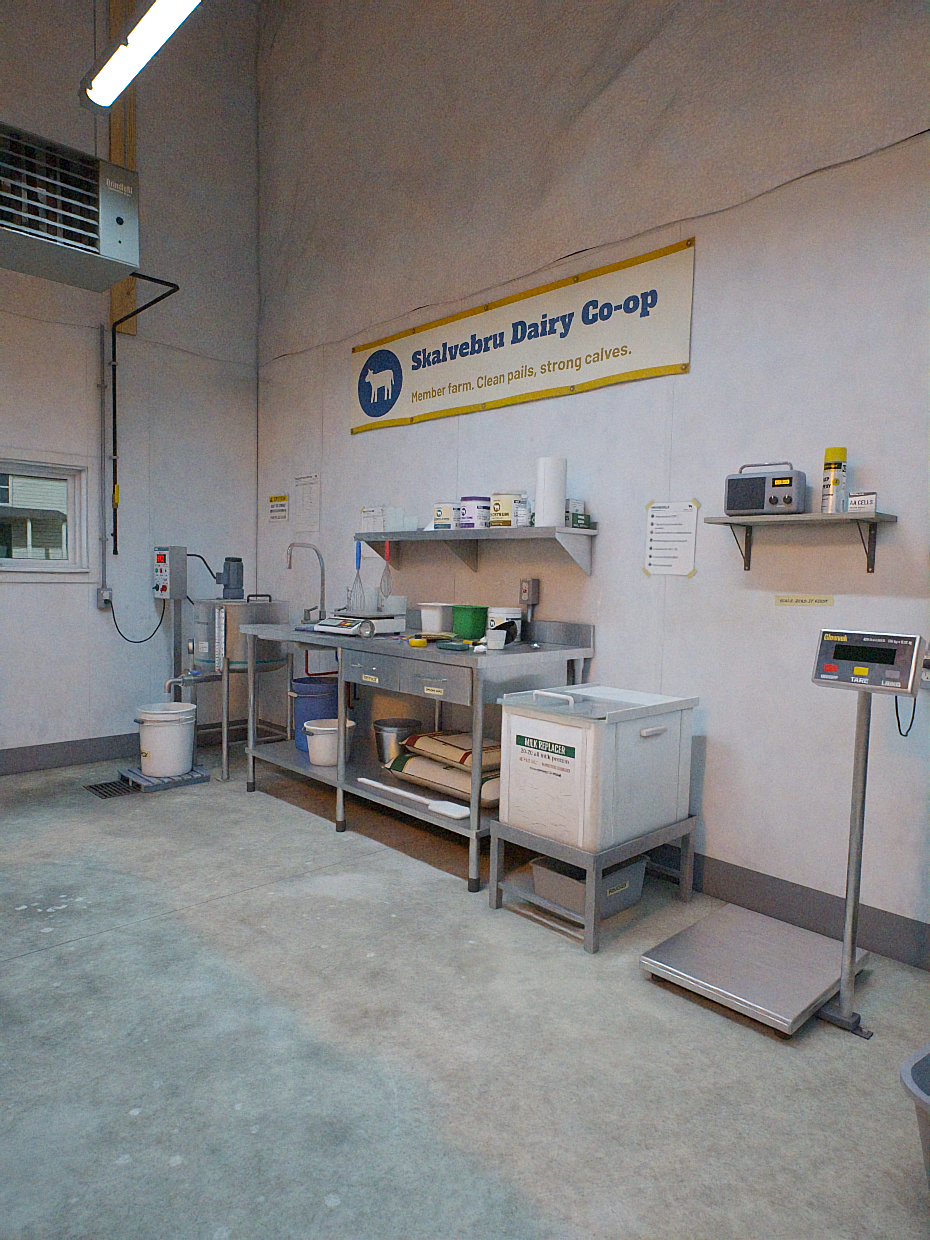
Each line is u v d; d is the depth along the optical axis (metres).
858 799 2.045
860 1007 2.197
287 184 4.862
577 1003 2.181
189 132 4.796
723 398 2.843
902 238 2.402
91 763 4.653
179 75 4.722
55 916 2.634
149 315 4.708
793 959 2.308
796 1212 1.479
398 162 4.118
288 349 4.946
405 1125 1.684
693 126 2.831
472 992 2.224
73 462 4.478
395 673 3.172
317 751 3.781
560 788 2.551
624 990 2.256
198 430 4.995
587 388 3.270
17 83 4.132
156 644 4.899
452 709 3.955
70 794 4.021
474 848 2.906
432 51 3.835
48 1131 1.639
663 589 3.046
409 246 3.991
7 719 4.340
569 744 2.518
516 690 3.040
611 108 3.049
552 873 2.692
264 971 2.310
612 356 3.172
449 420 3.905
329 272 4.502
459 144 3.776
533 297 3.463
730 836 2.876
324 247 4.552
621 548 3.185
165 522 4.886
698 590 2.939
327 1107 1.734
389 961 2.388
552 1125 1.696
